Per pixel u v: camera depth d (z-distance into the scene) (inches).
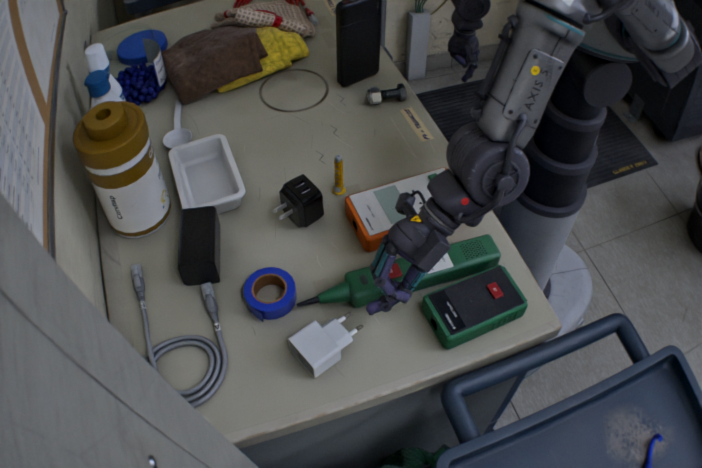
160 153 30.83
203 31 35.05
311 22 38.13
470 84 86.14
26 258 5.70
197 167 30.00
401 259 25.44
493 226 27.83
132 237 27.34
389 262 21.57
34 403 4.69
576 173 38.15
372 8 30.42
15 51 16.47
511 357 24.49
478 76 87.76
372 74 34.21
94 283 24.43
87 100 33.30
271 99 33.28
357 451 28.75
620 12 19.33
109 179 24.09
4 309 4.76
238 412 22.44
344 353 24.00
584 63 31.50
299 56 34.66
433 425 29.79
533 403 57.11
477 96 19.41
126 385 7.58
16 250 5.48
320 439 25.36
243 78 33.41
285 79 34.37
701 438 21.93
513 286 24.55
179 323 24.76
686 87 68.89
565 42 17.59
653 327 61.83
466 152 19.86
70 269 20.94
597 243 68.97
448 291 24.43
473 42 39.46
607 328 25.18
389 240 21.56
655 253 68.04
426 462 27.04
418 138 31.33
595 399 23.56
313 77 34.46
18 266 5.42
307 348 22.95
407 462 26.78
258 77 33.85
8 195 14.18
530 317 24.90
